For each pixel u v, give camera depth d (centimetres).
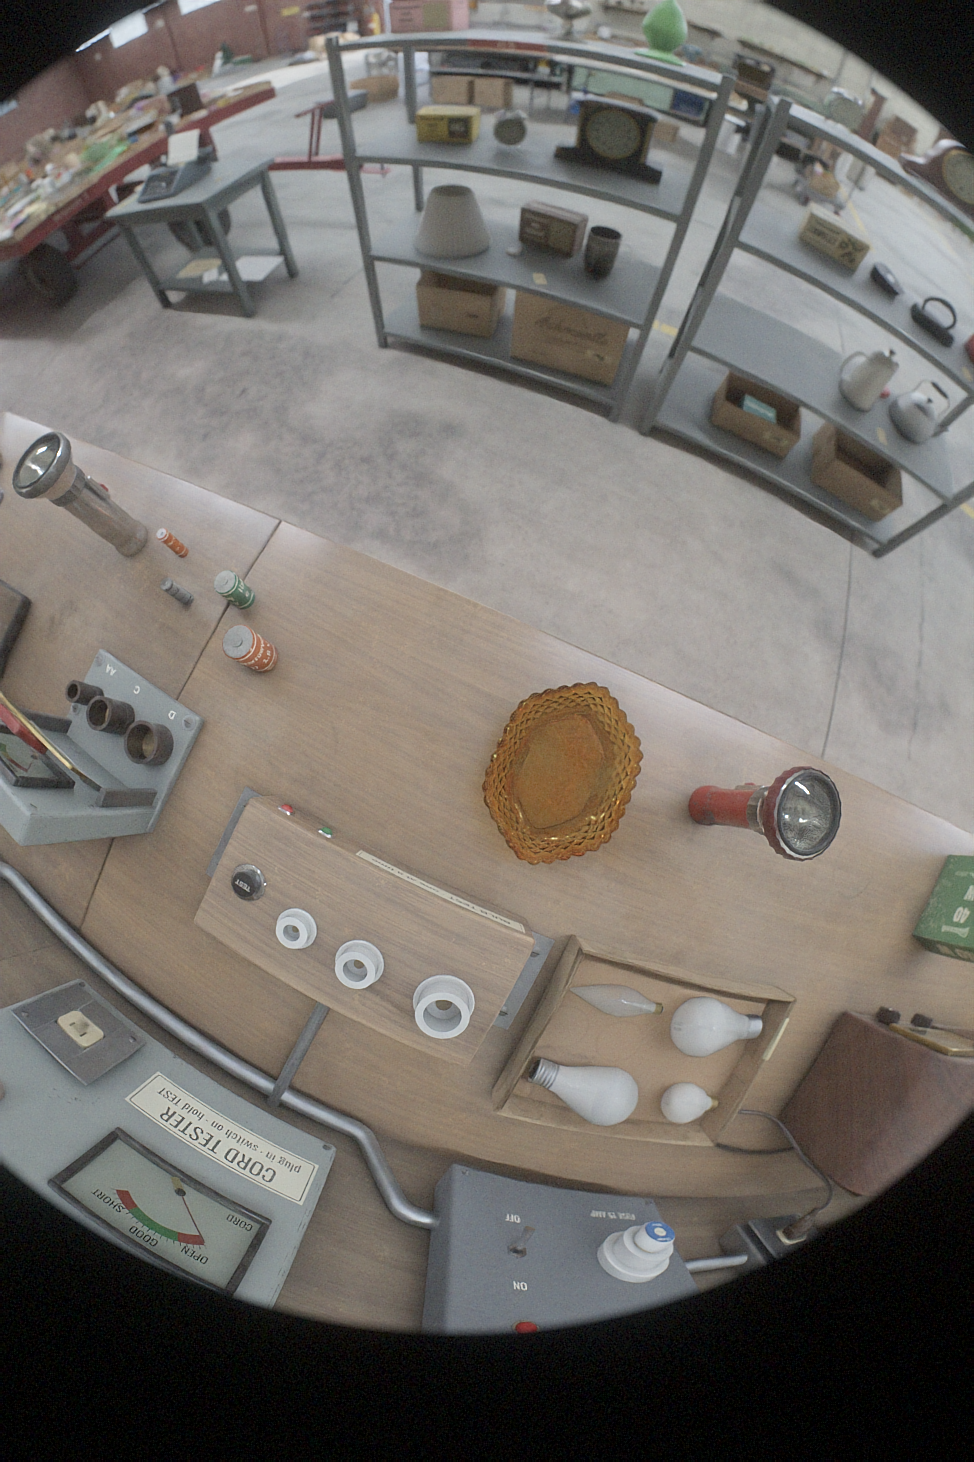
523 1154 29.1
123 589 47.1
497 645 44.5
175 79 677.7
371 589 46.4
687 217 81.9
